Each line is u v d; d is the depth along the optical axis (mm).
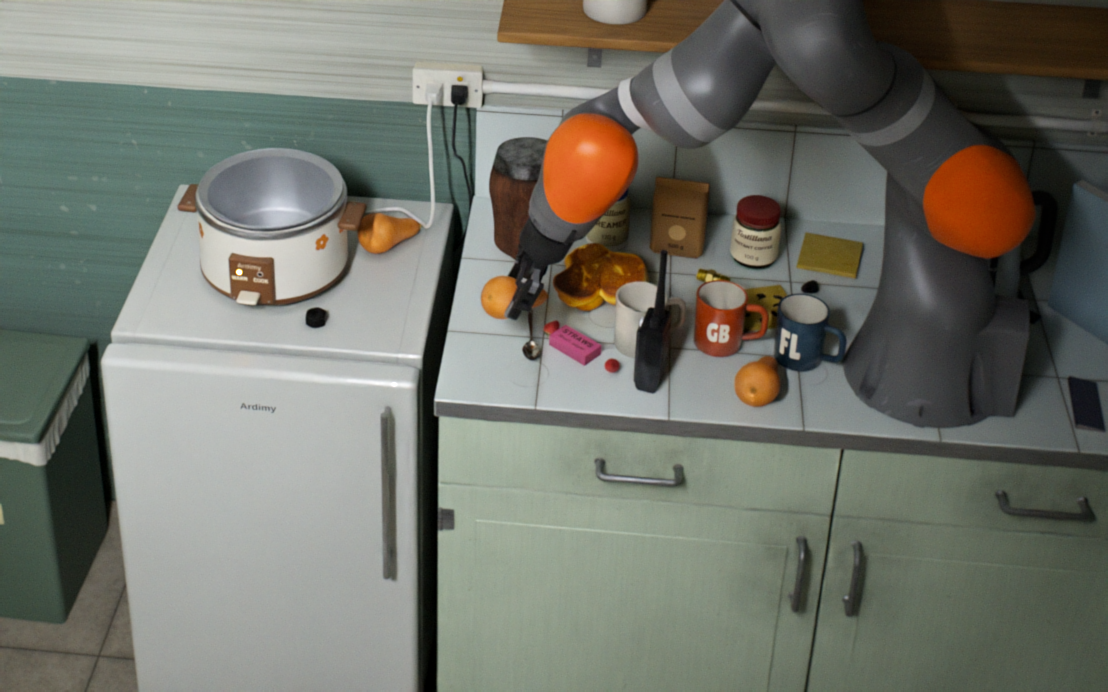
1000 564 2682
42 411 3096
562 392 2646
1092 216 2724
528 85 2985
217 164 2888
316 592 2898
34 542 3191
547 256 2533
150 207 3212
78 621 3296
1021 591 2698
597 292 2803
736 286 2732
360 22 2977
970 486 2614
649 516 2709
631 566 2758
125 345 2736
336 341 2746
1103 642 2732
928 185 2385
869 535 2681
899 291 2564
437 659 3229
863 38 2215
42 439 3079
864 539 2686
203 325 2777
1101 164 2947
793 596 2712
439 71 2976
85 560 3378
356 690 3002
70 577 3296
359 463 2750
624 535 2728
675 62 2332
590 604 2807
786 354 2687
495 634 2862
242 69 3047
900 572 2705
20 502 3146
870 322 2642
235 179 2914
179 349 2730
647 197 3074
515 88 2985
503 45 2970
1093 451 2549
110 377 2717
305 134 3099
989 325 2567
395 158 3104
